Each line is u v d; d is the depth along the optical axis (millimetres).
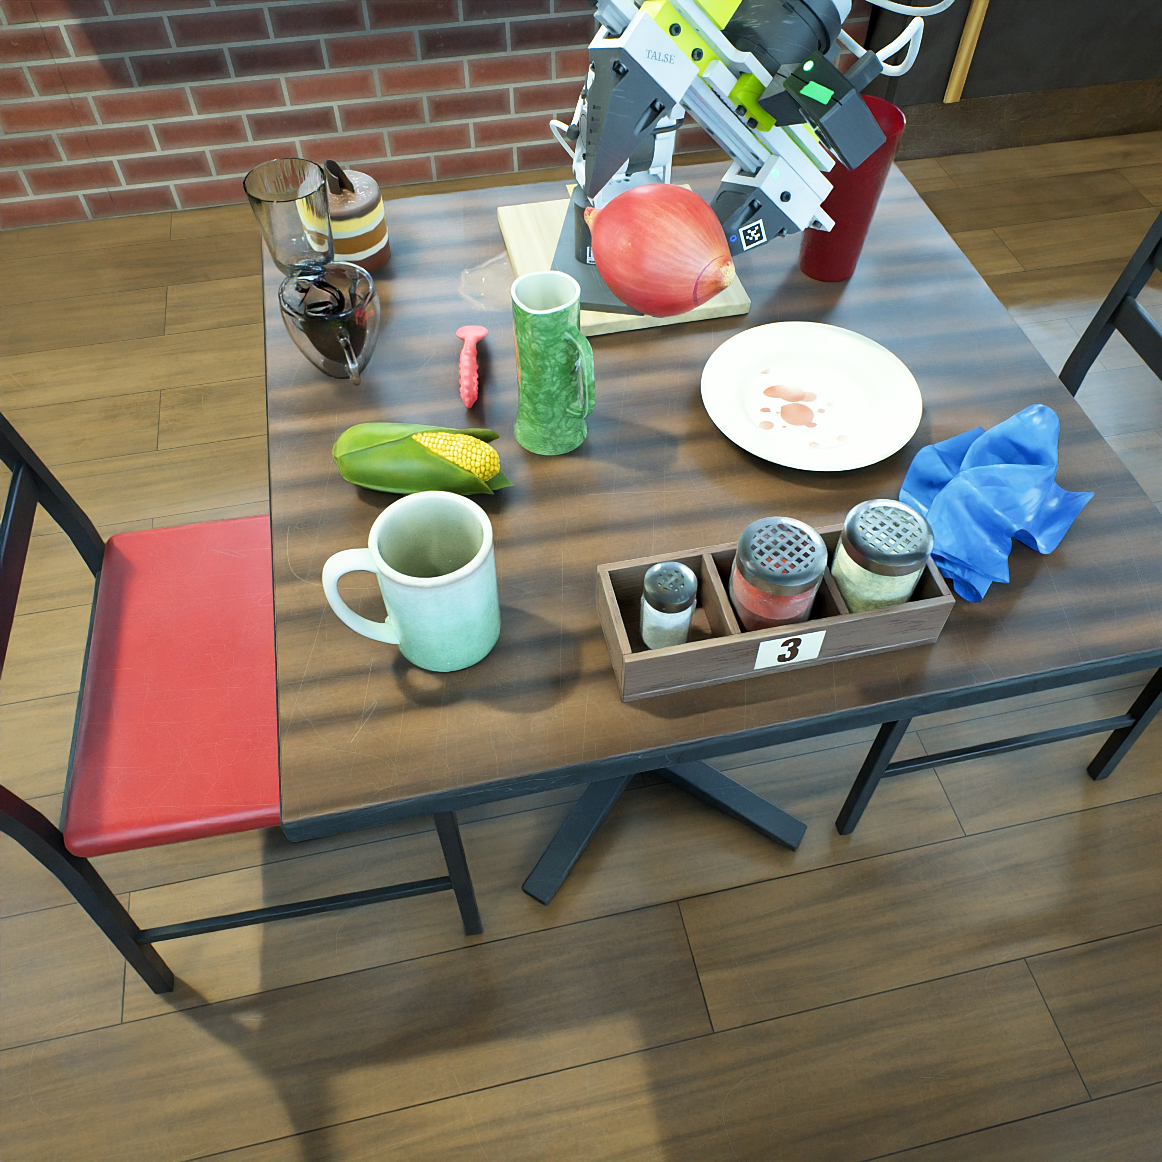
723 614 728
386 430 830
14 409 2016
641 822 1481
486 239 1104
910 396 922
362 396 946
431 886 1227
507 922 1389
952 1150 1222
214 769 1008
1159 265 1211
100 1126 1231
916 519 729
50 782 1514
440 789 699
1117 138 2700
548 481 880
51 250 2350
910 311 1032
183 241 2376
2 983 1334
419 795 697
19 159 2278
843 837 1469
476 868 1436
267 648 1098
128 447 1952
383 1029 1302
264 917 1203
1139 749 1562
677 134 2588
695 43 522
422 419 927
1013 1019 1316
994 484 826
